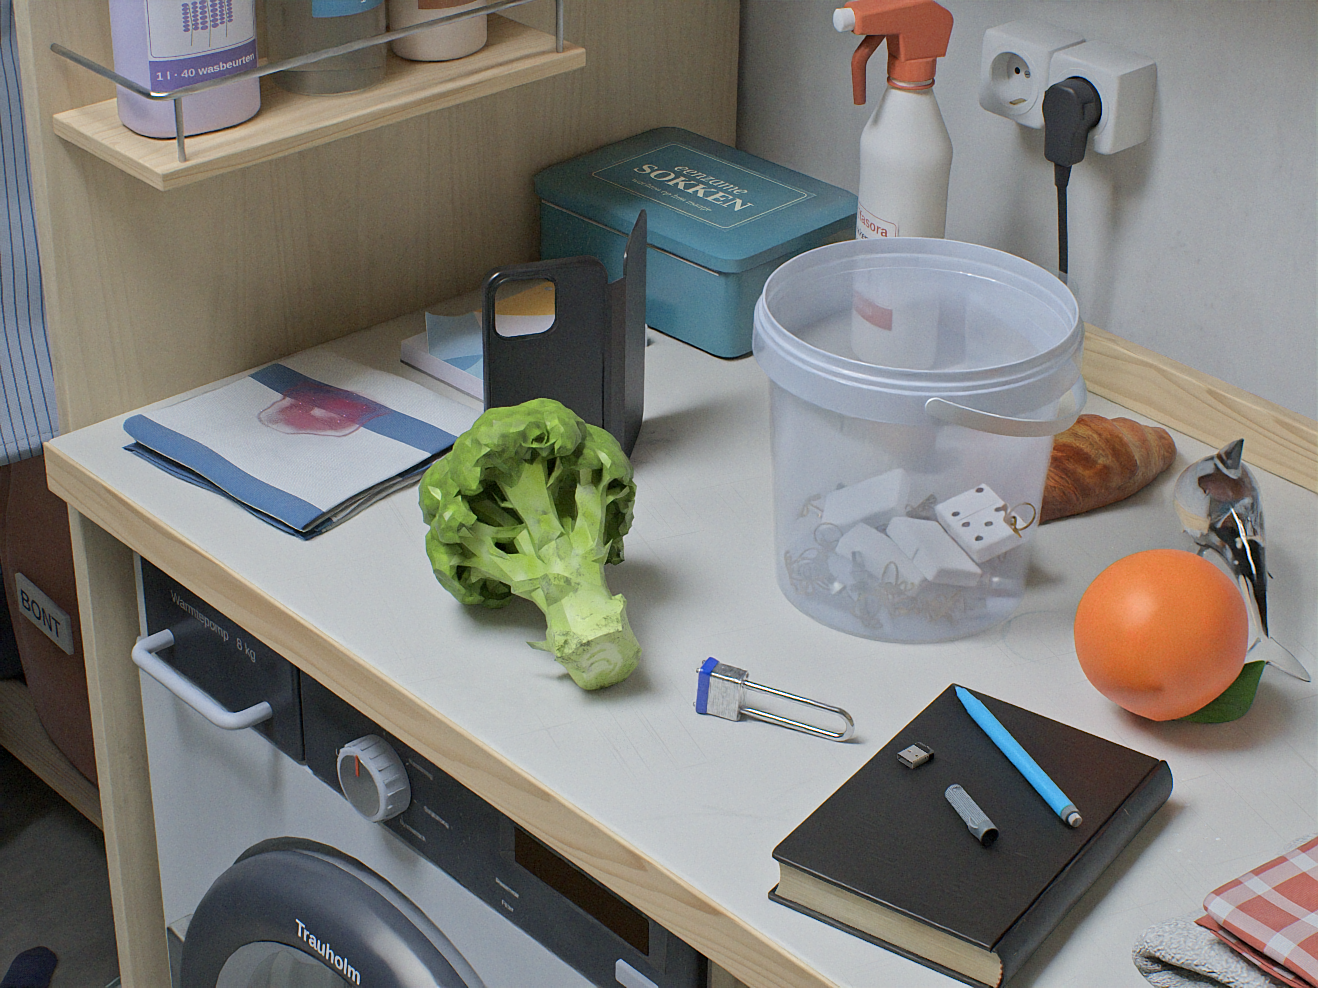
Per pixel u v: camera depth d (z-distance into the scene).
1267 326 1.812
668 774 1.451
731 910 1.349
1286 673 1.552
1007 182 1.951
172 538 1.678
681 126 2.095
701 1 2.056
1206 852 1.397
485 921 1.634
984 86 1.878
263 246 1.847
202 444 1.739
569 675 1.536
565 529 1.542
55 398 1.875
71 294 1.749
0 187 1.787
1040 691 1.530
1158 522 1.707
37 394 1.869
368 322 1.944
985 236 1.987
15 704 2.840
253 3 1.649
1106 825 1.367
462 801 1.599
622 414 1.722
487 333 1.654
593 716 1.500
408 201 1.925
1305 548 1.681
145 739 1.949
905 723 1.499
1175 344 1.880
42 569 2.586
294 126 1.672
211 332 1.845
